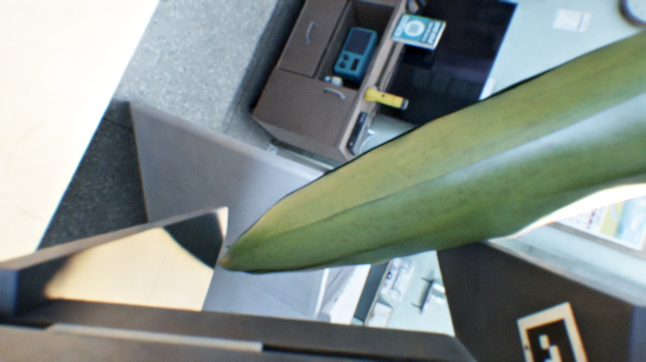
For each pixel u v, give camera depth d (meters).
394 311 5.675
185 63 1.259
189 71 1.290
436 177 0.077
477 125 0.075
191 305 0.089
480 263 0.083
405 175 0.079
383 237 0.085
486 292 0.079
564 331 0.053
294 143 1.880
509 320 0.069
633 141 0.065
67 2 0.214
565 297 0.054
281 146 2.031
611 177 0.069
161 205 1.239
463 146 0.075
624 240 1.465
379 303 5.585
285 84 1.644
